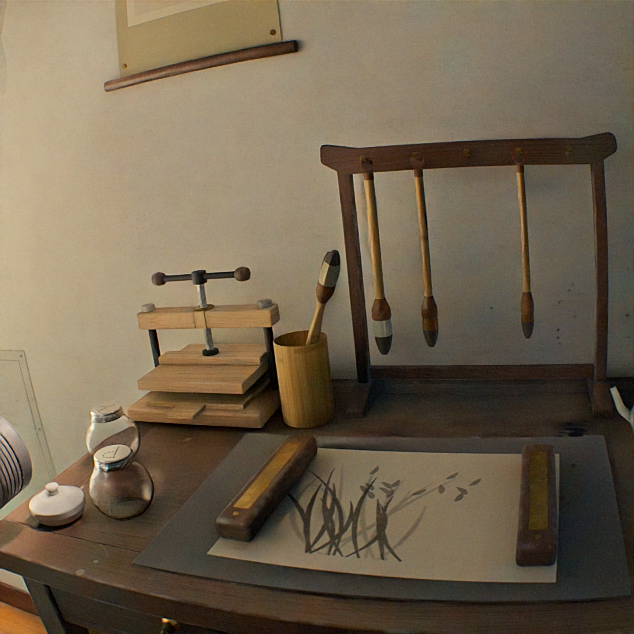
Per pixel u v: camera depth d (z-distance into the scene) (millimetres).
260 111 967
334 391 998
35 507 667
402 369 913
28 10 1041
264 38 926
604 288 787
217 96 981
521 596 483
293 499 693
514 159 779
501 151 781
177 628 598
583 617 442
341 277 1004
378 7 863
